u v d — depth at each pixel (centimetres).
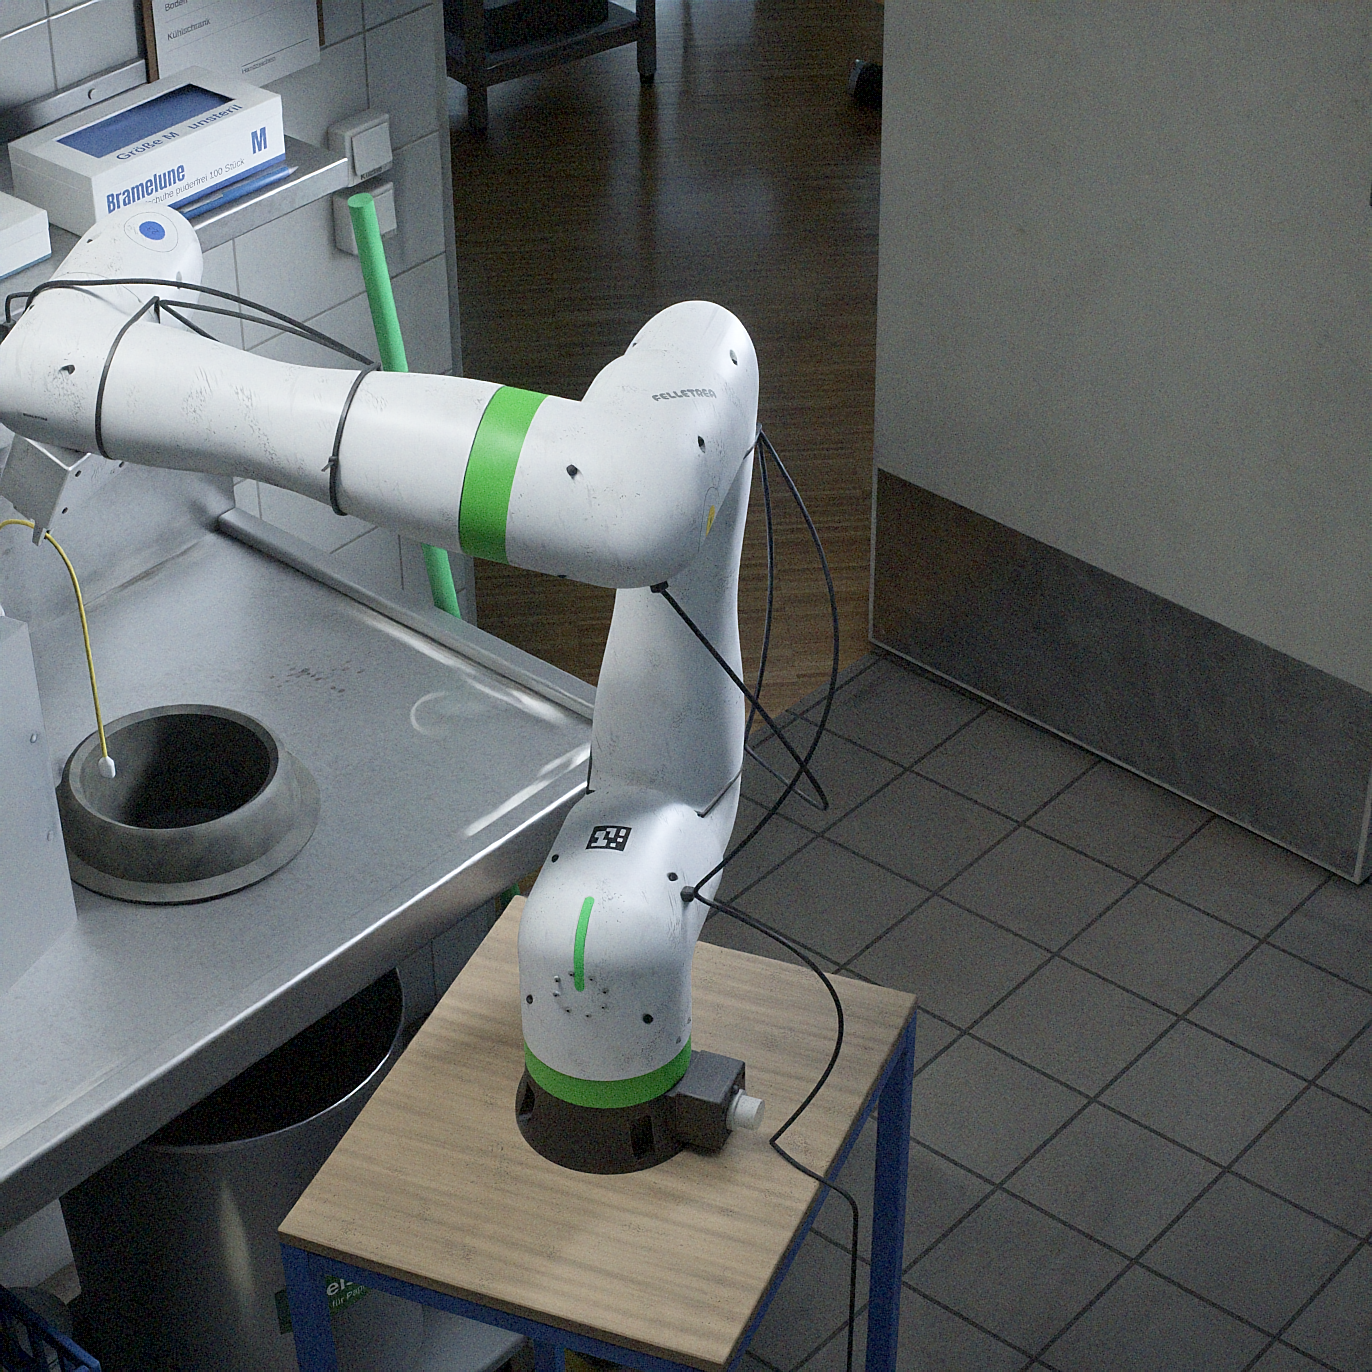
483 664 286.2
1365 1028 370.1
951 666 432.4
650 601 227.4
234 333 302.9
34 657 288.6
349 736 277.0
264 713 280.3
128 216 218.9
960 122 384.4
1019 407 399.9
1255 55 345.7
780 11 654.4
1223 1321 328.8
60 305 210.2
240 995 243.6
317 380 206.3
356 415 203.8
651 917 224.3
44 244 245.9
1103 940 385.9
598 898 223.5
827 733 425.3
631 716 233.0
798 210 568.2
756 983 253.2
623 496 199.8
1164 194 365.4
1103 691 412.1
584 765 269.8
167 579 300.1
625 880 225.6
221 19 282.8
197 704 271.3
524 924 226.7
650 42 615.1
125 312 211.9
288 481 207.3
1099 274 379.0
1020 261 387.9
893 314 409.2
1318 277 353.8
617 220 565.4
